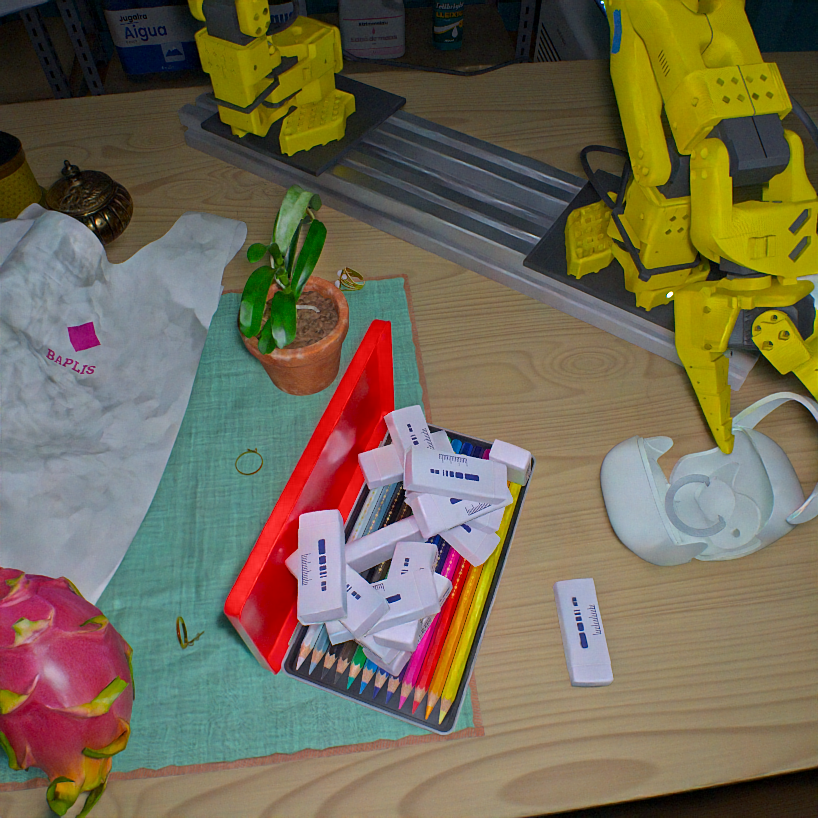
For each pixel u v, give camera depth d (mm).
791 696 384
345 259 589
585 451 479
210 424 492
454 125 703
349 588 354
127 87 1917
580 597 407
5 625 322
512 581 426
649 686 389
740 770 363
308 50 578
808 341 355
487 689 389
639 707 382
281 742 372
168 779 362
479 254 569
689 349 387
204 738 373
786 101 339
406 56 1999
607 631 407
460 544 408
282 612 397
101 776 343
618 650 401
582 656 387
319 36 581
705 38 355
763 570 428
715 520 423
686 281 485
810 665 394
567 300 540
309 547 360
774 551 436
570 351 531
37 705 316
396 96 651
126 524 440
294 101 634
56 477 438
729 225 345
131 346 526
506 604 417
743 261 348
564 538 442
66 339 509
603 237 511
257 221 618
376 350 432
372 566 418
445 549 427
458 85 747
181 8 1775
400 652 375
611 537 442
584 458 476
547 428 490
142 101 733
